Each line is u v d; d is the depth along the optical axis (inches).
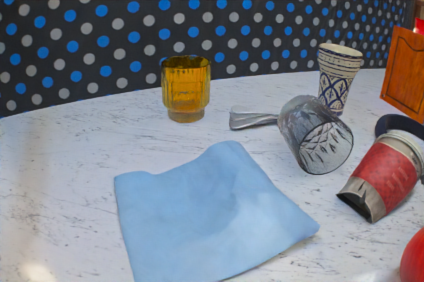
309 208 12.18
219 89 24.38
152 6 20.47
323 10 27.59
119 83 22.56
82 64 20.27
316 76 29.66
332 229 11.00
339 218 11.56
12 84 17.95
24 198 11.33
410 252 7.42
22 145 15.38
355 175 12.28
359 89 27.20
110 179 13.35
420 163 11.43
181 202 12.02
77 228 10.34
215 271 9.06
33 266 8.19
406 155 11.47
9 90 18.02
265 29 25.95
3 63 16.75
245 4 23.74
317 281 8.75
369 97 25.36
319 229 11.04
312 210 12.06
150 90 23.74
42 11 16.52
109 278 8.51
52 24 17.46
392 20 33.45
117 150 15.62
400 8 33.07
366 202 11.02
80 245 9.60
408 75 21.26
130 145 16.14
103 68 21.28
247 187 11.27
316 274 9.03
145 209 11.26
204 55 24.72
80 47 19.51
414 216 11.27
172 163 14.84
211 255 9.52
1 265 7.72
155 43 22.22
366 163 12.29
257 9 24.48
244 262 9.29
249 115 18.46
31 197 11.48
